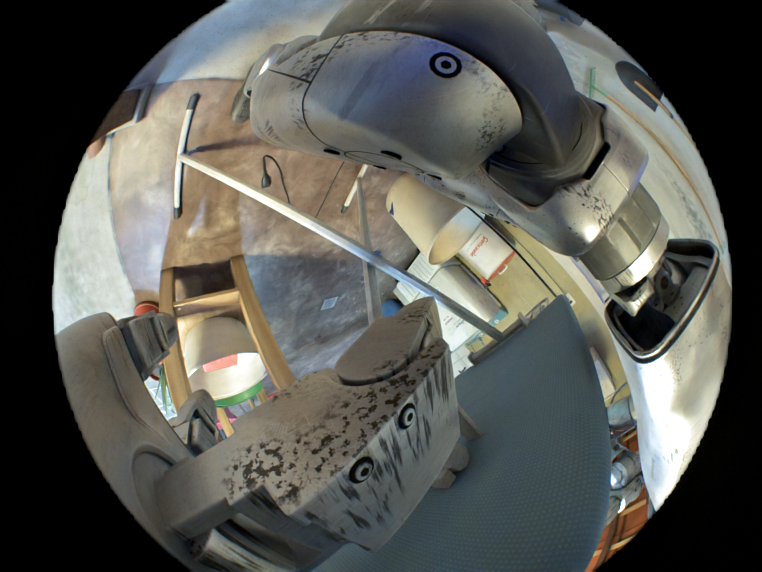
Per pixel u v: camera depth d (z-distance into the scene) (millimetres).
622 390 1030
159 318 64
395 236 1398
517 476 67
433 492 102
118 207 164
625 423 147
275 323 1242
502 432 122
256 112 73
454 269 1746
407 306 67
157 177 248
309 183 695
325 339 1998
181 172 310
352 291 1615
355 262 1339
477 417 183
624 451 121
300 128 54
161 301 393
